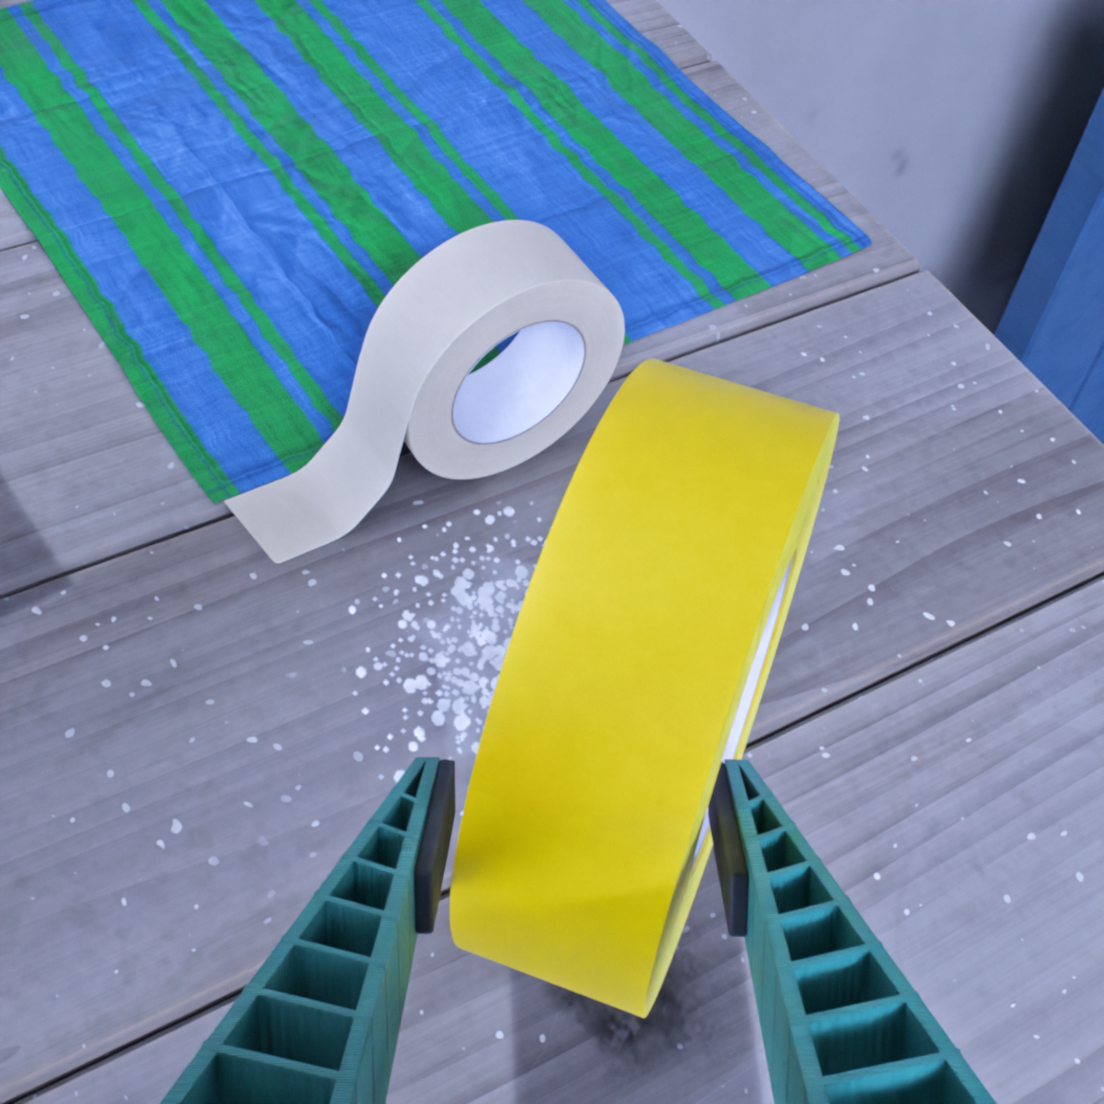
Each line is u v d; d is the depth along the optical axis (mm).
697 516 177
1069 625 556
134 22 712
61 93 674
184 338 592
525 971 199
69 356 582
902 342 638
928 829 498
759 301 644
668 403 190
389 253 635
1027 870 493
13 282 602
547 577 175
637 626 172
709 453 183
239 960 445
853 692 531
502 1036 440
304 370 589
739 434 186
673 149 699
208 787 478
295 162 661
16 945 441
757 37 1020
